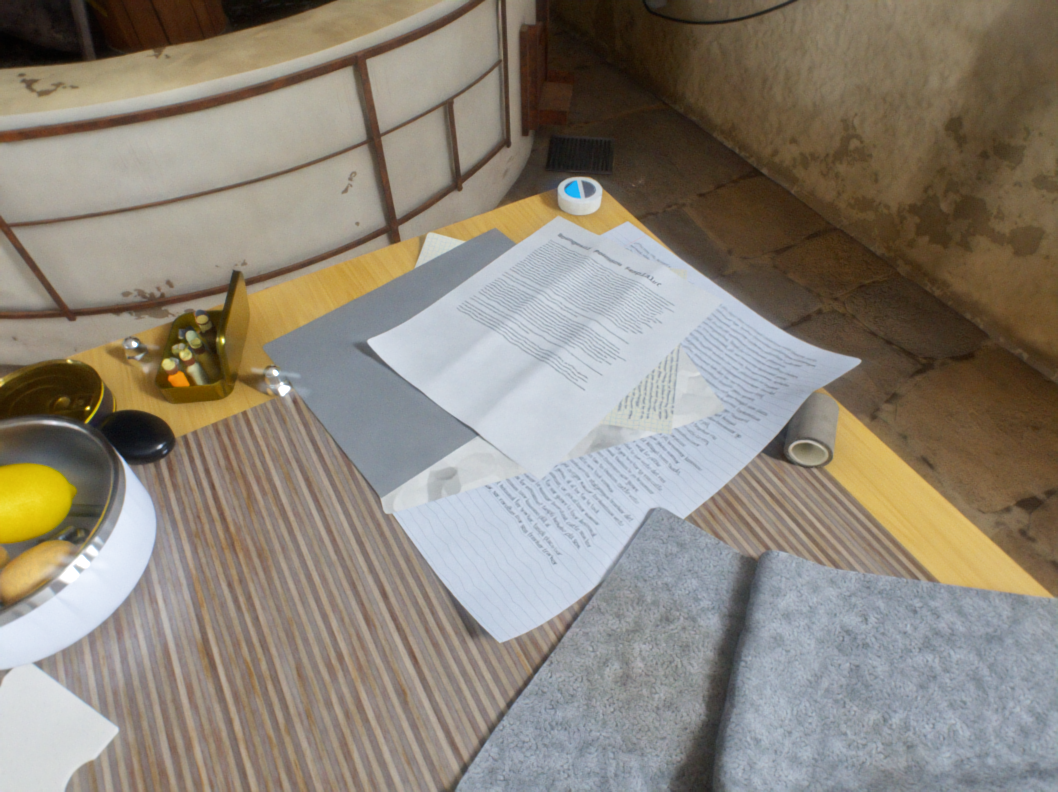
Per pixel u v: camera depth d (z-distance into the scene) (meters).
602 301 0.687
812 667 0.460
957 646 0.469
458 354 0.640
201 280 1.522
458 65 1.602
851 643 0.471
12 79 1.244
